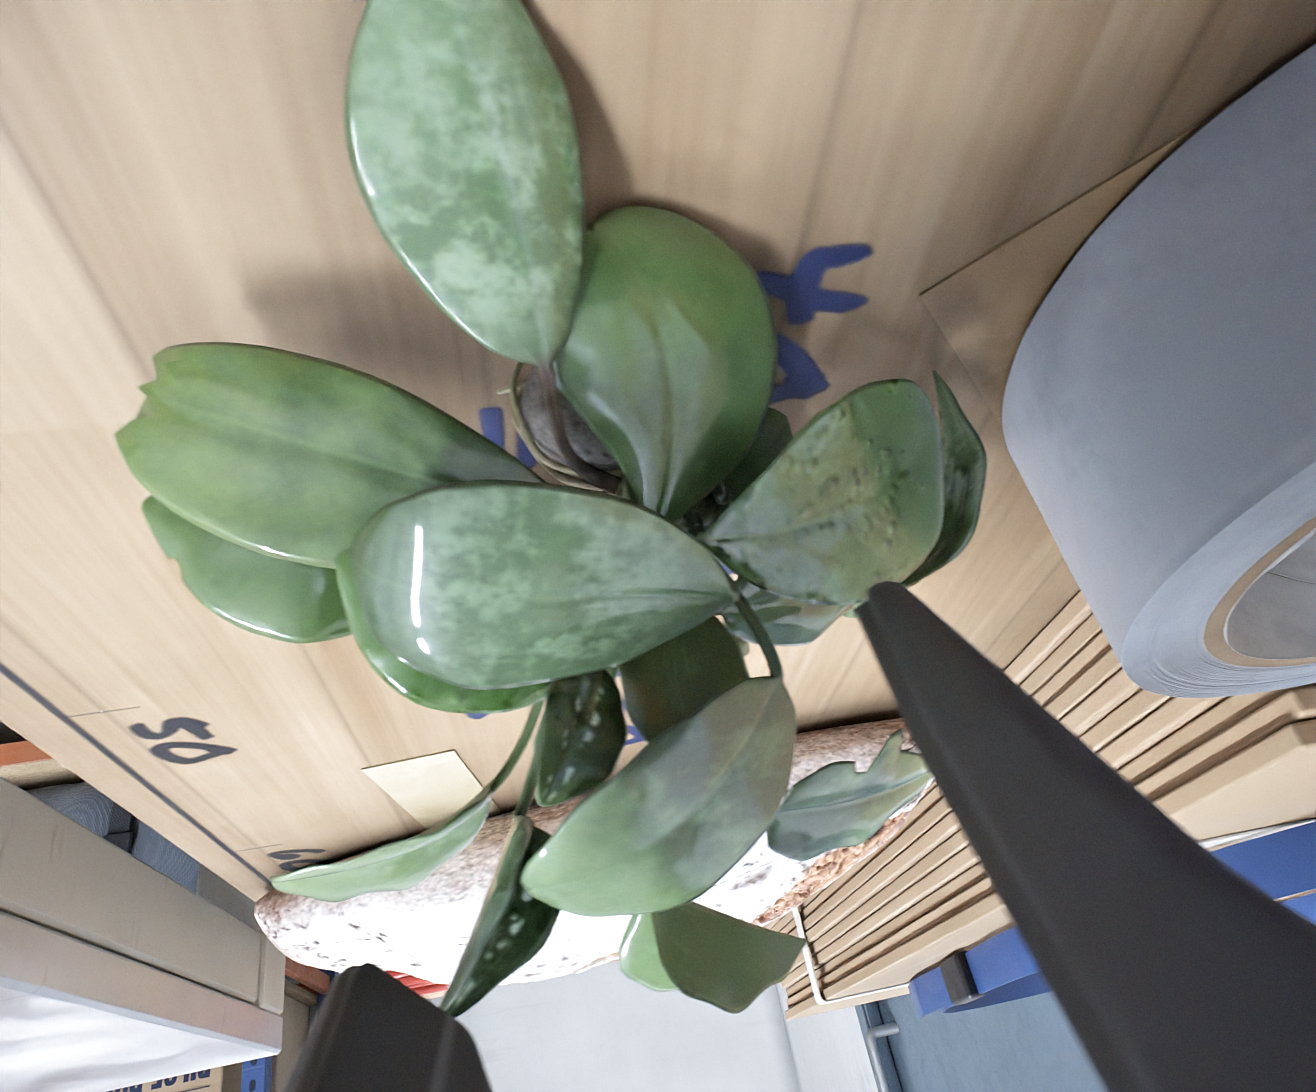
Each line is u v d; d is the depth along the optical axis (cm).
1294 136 9.9
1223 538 10.2
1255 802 20.0
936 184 10.9
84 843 25.6
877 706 26.1
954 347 13.4
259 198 9.3
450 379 12.0
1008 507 17.9
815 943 45.2
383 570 8.2
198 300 10.1
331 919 26.0
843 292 12.0
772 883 24.3
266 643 16.5
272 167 9.0
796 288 11.8
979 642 23.5
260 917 27.7
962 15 9.1
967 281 12.3
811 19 8.9
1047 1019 100.4
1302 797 20.8
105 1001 25.4
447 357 11.6
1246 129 10.3
